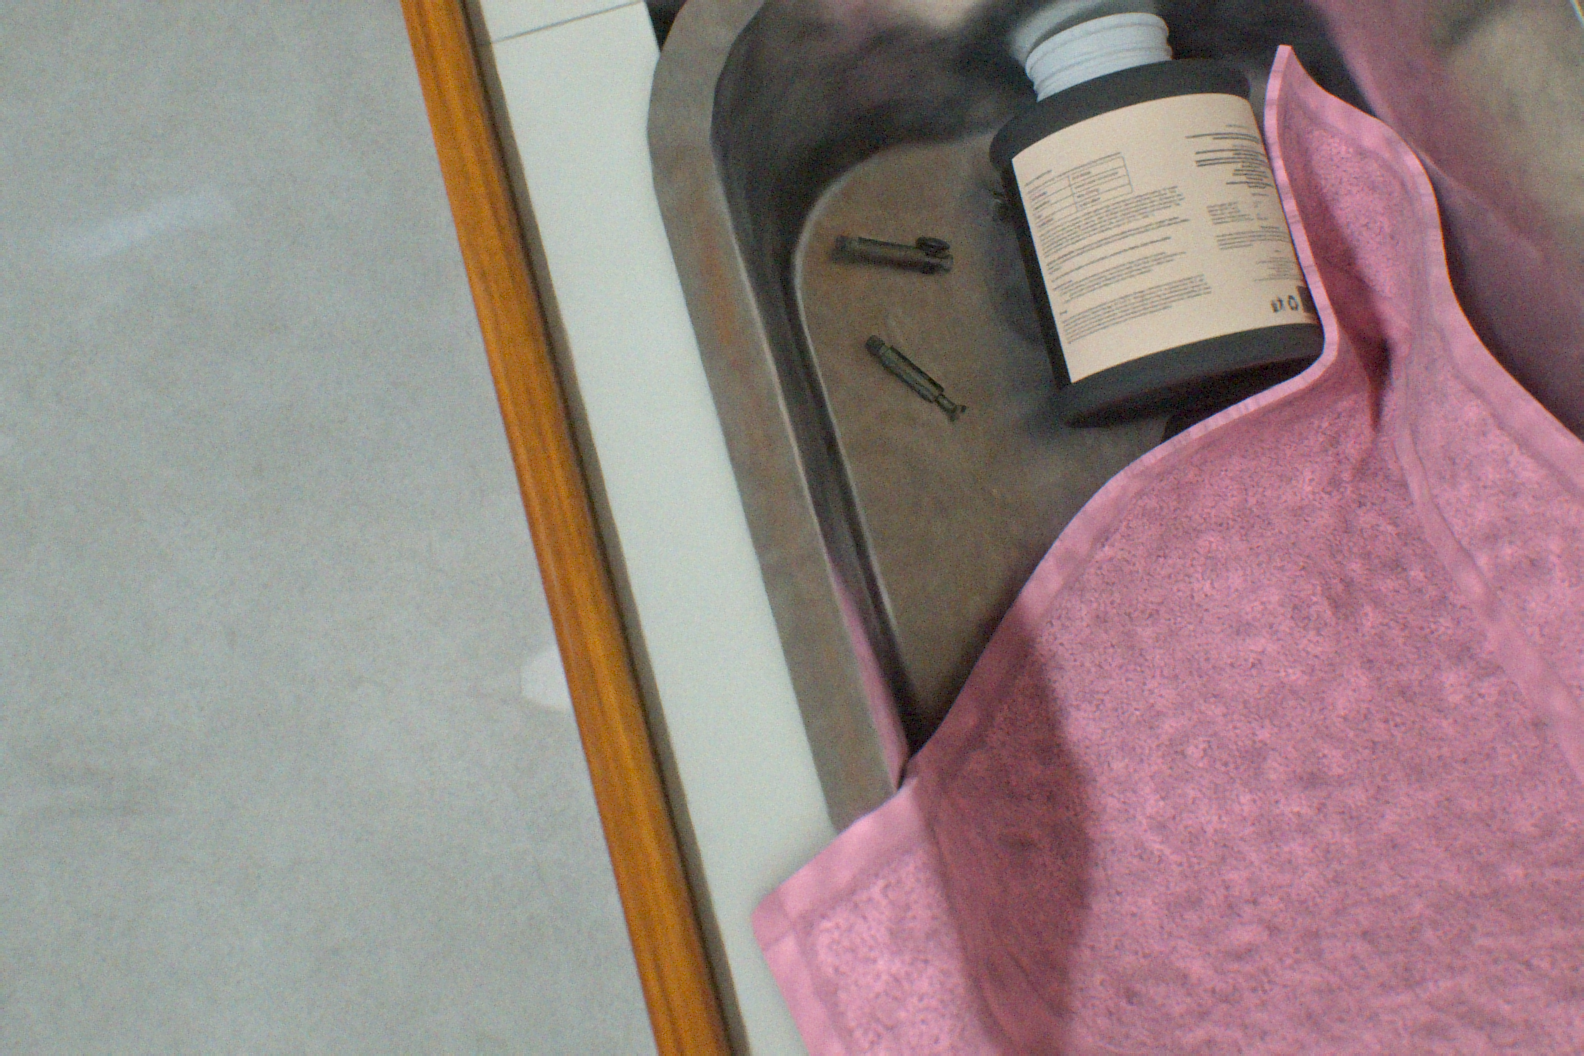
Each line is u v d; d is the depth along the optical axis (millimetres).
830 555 404
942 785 453
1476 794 457
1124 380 473
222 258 1323
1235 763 476
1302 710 490
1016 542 540
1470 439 470
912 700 527
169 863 1207
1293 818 464
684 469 408
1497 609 462
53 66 1369
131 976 1188
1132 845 467
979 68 533
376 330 1304
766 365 409
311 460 1279
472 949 1186
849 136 552
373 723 1228
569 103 433
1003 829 464
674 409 411
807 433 464
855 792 383
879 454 549
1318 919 430
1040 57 524
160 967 1189
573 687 382
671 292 419
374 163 1340
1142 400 514
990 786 479
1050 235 497
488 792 1213
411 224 1325
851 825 381
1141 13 516
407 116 1349
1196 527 519
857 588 474
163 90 1361
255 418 1289
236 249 1324
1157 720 493
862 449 550
